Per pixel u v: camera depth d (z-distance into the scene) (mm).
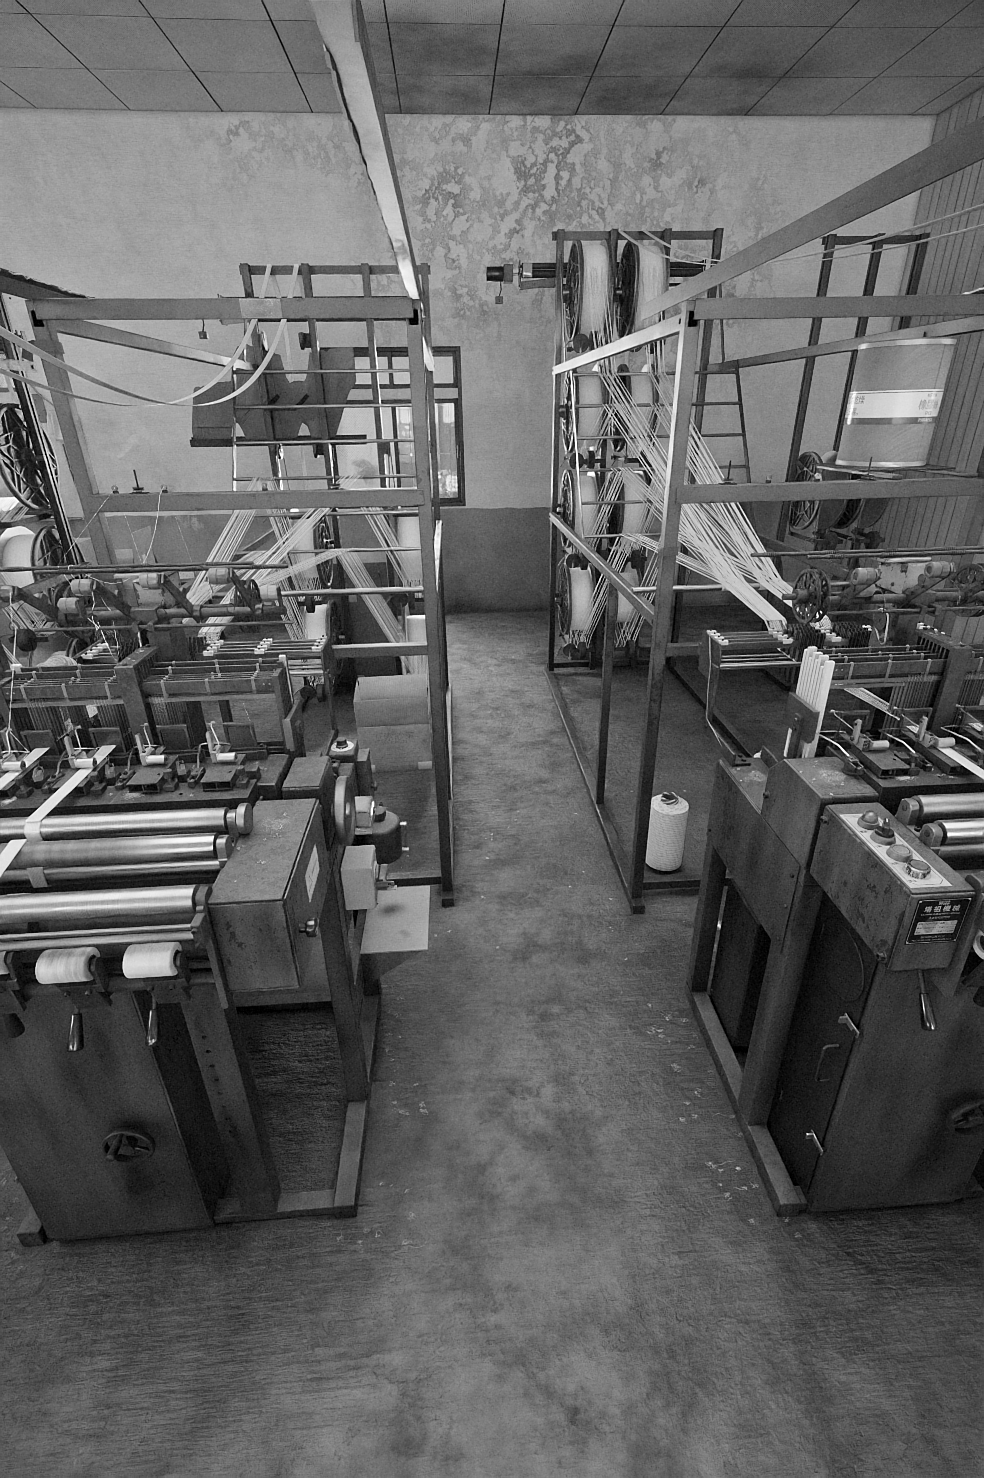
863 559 5863
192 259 4899
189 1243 1510
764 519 5979
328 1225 1537
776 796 1437
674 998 2108
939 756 1318
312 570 3853
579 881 2636
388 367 5299
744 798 1603
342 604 4141
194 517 5658
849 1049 1326
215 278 4956
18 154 4593
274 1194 1526
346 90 694
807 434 5695
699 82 4257
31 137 4560
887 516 5520
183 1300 1414
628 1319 1372
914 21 3645
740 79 4232
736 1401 1260
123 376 5186
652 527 5944
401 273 1600
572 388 3406
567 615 4260
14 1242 1520
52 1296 1426
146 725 1384
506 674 4722
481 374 5337
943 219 1297
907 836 1157
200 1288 1433
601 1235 1510
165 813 1165
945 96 4539
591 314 3436
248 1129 1408
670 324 1806
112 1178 1423
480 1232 1519
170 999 1087
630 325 3601
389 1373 1302
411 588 2338
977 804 1169
